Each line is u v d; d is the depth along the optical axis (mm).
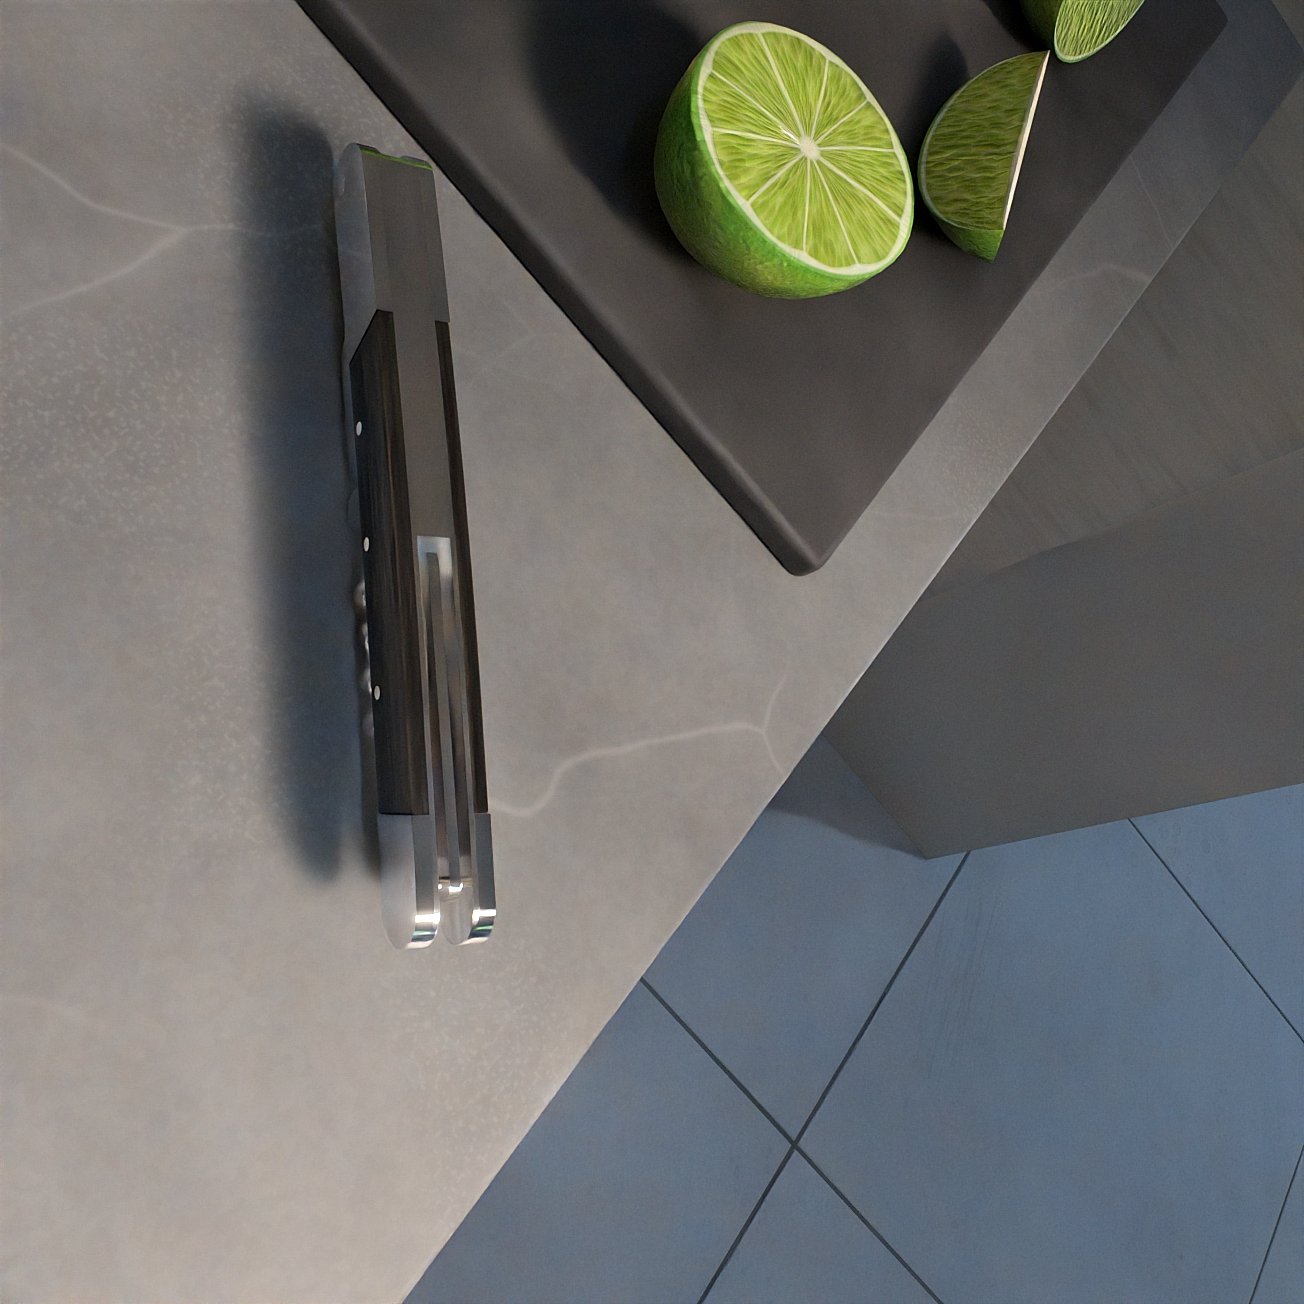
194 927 192
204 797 197
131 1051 184
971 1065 1454
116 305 208
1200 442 626
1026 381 328
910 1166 1376
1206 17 405
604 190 257
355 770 211
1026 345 331
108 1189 178
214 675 202
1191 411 618
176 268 215
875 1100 1372
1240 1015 1721
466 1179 205
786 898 1372
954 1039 1449
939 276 306
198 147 222
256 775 202
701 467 262
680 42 278
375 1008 203
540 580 238
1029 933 1550
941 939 1474
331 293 229
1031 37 351
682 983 1280
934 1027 1438
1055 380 334
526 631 234
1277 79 439
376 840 210
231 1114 189
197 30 227
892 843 1468
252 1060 192
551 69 257
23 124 207
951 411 310
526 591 236
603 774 235
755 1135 1284
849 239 246
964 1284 1378
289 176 230
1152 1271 1527
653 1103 1233
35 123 208
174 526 204
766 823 1381
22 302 200
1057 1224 1466
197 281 216
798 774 1419
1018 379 326
